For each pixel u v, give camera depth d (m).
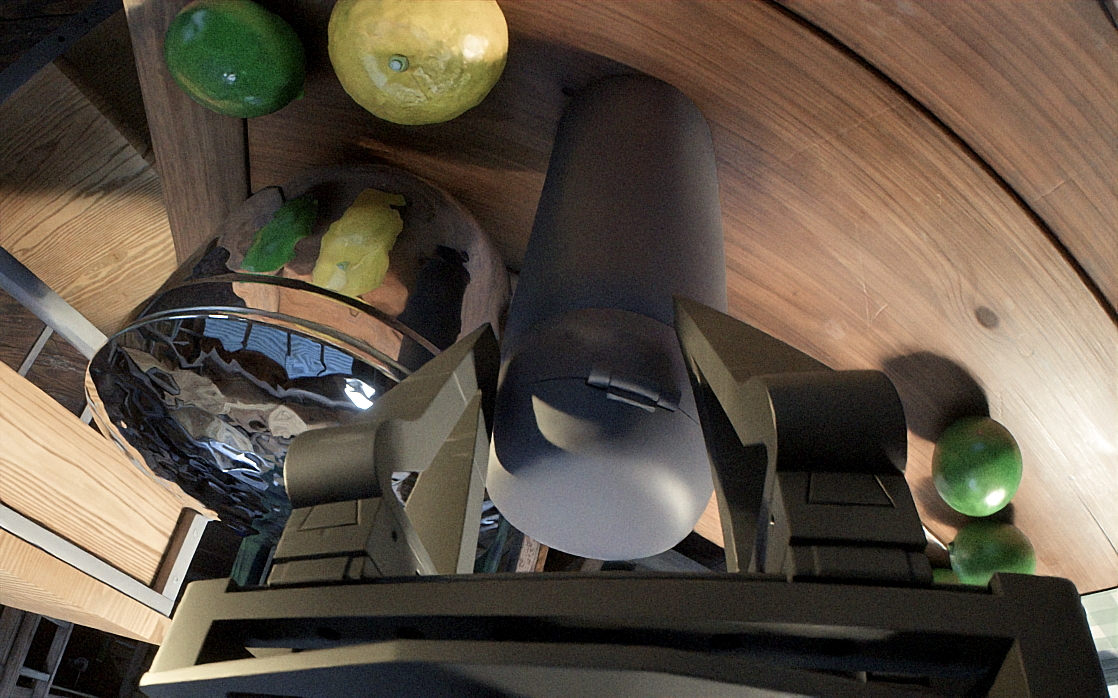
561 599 0.069
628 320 0.107
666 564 1.320
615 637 0.070
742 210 0.158
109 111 0.400
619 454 0.107
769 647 0.057
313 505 0.100
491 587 0.075
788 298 0.186
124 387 0.199
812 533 0.052
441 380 0.106
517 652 0.054
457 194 0.219
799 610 0.051
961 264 0.111
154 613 0.629
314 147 0.212
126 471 0.586
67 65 0.340
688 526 0.120
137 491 0.606
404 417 0.101
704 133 0.121
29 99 0.374
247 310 0.155
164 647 0.105
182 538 0.657
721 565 1.588
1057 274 0.082
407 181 0.184
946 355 0.152
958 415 0.174
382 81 0.136
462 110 0.145
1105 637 0.200
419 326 0.169
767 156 0.127
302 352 0.157
